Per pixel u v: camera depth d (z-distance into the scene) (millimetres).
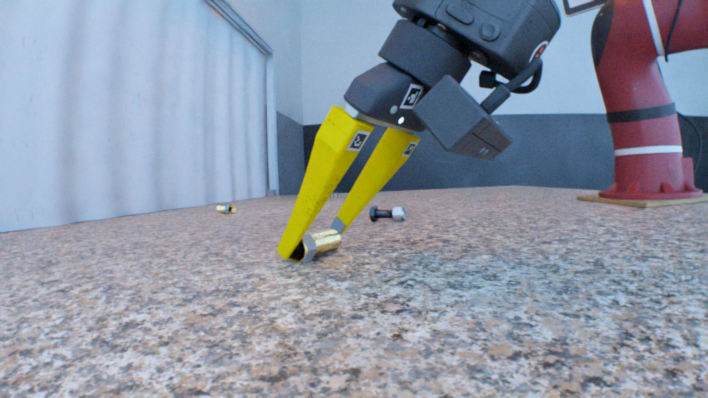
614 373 71
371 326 132
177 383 86
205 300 165
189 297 169
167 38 882
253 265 245
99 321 125
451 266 216
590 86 2404
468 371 91
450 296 160
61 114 516
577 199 589
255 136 1541
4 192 398
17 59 408
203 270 229
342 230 292
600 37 441
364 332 127
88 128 603
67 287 167
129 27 713
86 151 599
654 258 163
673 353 69
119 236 387
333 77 2777
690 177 390
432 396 80
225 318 142
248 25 1349
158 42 830
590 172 2419
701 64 2147
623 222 298
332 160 198
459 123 140
